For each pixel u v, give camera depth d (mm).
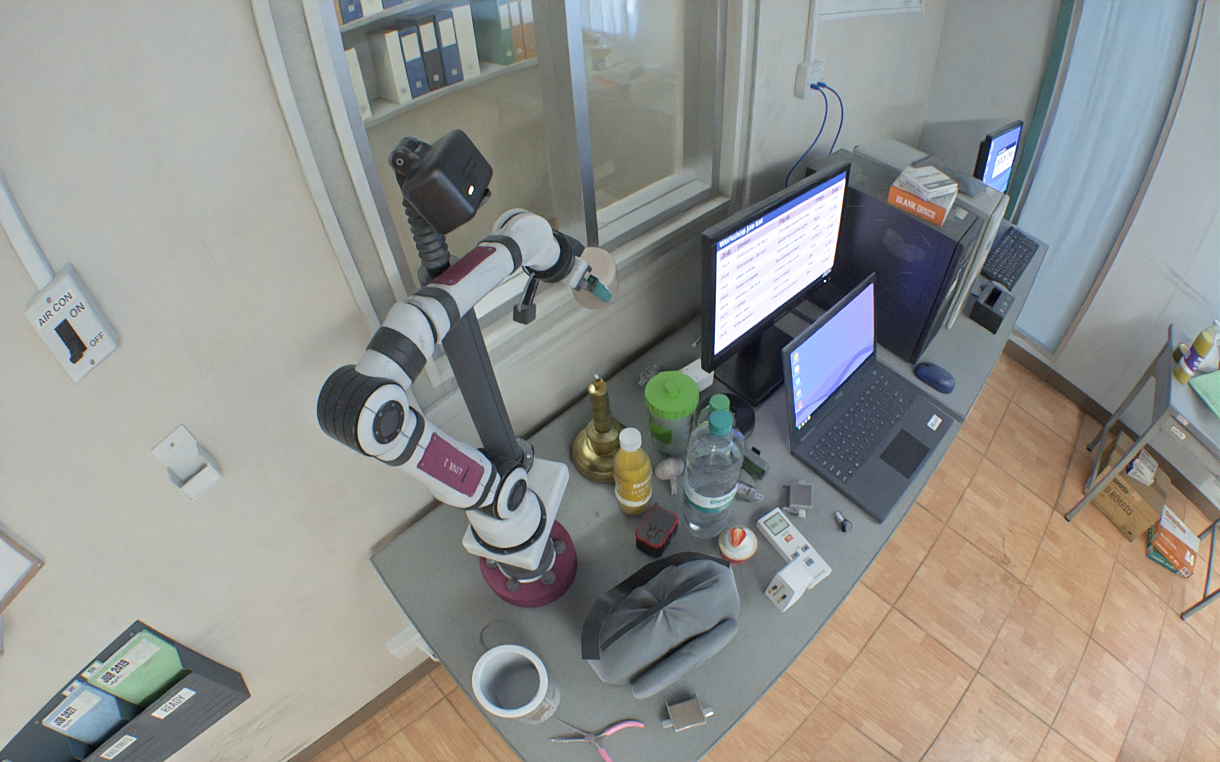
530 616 890
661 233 1129
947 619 1503
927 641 1465
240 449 672
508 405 1096
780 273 1028
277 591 859
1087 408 1984
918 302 1110
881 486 1007
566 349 1133
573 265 716
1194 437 1065
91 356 400
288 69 448
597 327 1168
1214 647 1119
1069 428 1953
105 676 557
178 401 556
